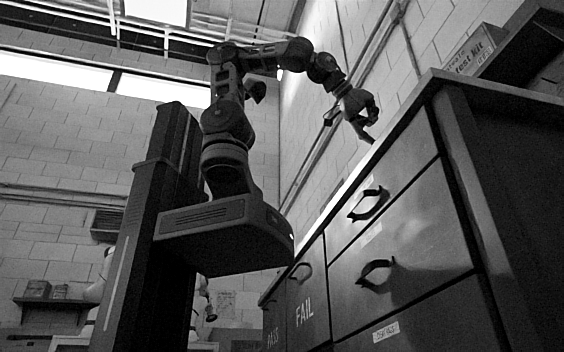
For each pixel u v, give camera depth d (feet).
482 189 2.030
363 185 3.395
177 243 3.026
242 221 2.782
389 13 8.693
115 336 2.552
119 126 16.772
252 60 3.503
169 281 3.089
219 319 13.384
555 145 2.735
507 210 1.986
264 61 3.487
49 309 12.109
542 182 2.444
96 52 18.861
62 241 13.378
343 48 11.311
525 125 2.773
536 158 2.577
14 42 17.776
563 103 2.756
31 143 15.146
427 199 2.432
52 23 19.377
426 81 2.531
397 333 2.536
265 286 14.537
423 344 2.255
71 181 14.717
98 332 2.615
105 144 16.063
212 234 2.908
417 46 7.259
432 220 2.349
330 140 11.445
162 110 3.887
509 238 1.875
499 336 1.764
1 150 14.633
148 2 12.972
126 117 17.150
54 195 14.222
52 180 14.525
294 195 14.416
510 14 5.030
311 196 12.490
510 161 2.475
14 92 16.252
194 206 3.027
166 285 3.043
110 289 2.786
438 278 2.212
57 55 18.141
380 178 3.102
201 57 19.350
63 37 18.809
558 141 2.777
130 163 15.888
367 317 2.969
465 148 2.208
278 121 19.688
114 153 15.940
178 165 3.624
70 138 15.757
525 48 4.165
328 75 3.464
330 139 11.459
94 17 20.346
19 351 9.487
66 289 12.170
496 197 2.019
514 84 4.606
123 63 18.950
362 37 10.111
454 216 2.156
